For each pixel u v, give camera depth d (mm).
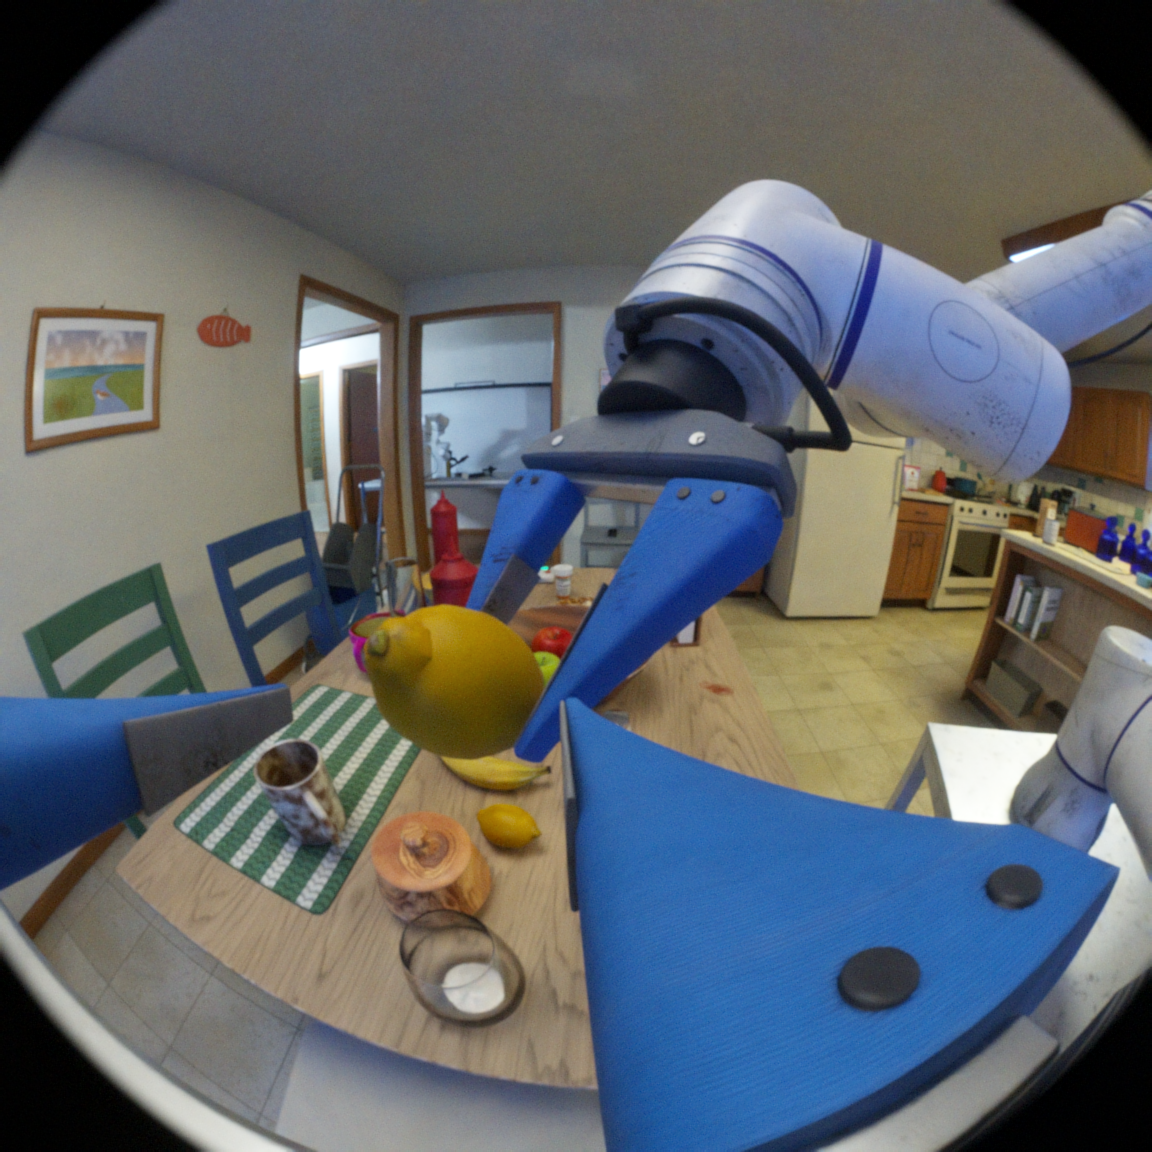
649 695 662
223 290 1148
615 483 160
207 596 1352
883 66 380
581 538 2798
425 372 4257
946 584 2513
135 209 506
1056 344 172
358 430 4777
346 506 4781
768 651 2255
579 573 1230
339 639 1272
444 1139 126
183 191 678
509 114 958
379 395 2932
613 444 157
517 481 189
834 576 2490
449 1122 156
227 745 63
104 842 546
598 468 168
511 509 180
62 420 548
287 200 1187
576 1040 178
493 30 500
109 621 484
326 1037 234
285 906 250
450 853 292
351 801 408
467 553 4055
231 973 438
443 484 3544
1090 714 233
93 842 497
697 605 117
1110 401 1293
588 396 3002
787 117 818
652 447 142
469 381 4264
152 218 608
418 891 253
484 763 458
